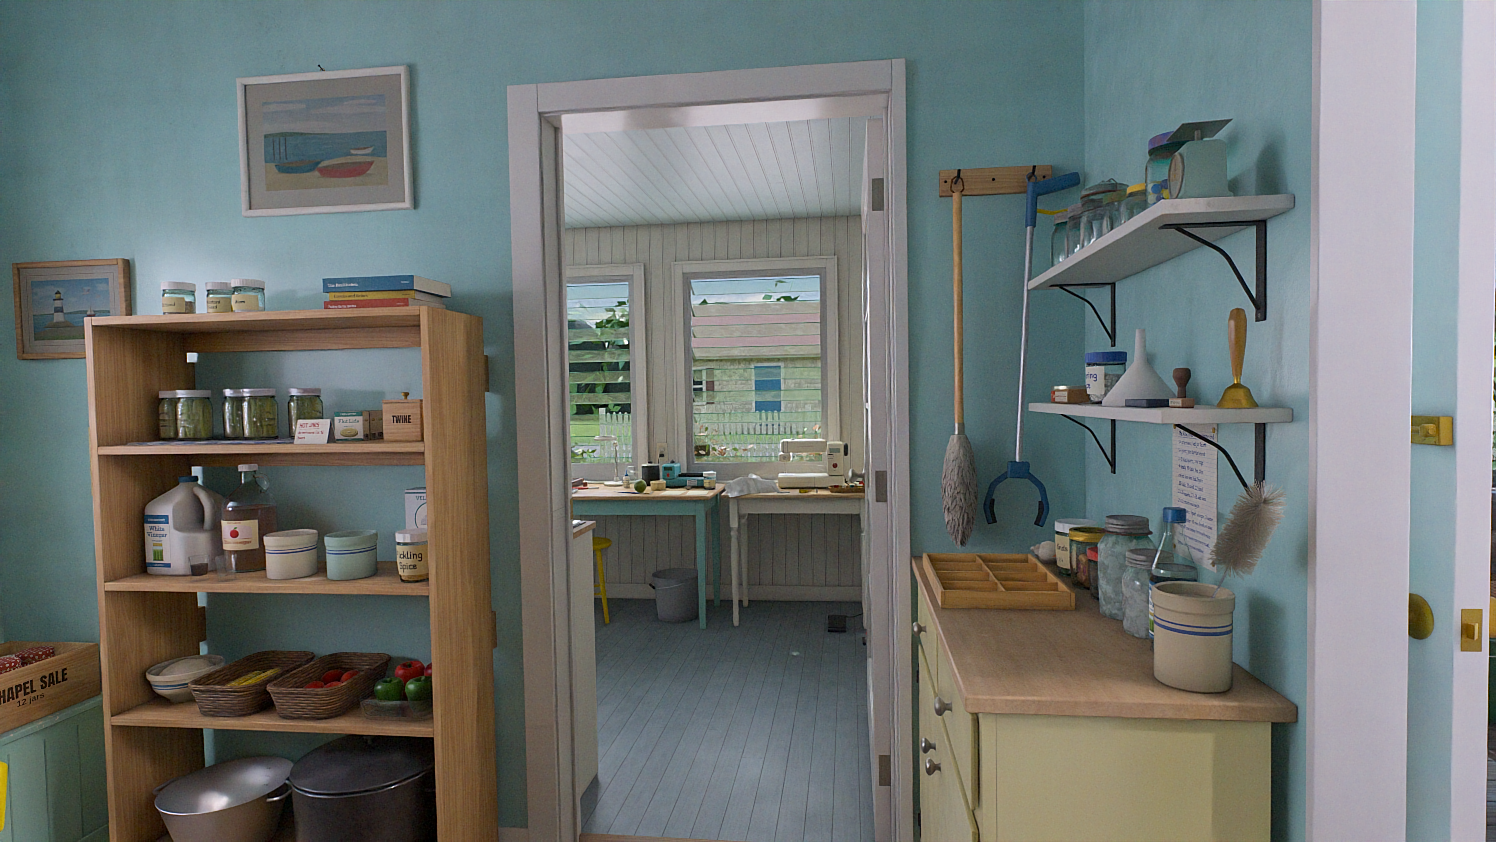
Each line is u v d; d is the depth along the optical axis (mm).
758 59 1982
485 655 2060
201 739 2211
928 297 1954
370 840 1811
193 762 2184
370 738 1945
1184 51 1332
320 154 2127
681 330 4811
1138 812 1059
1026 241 1877
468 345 1990
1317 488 966
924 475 1972
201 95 2172
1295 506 1018
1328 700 974
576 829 2217
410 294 1878
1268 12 1068
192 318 1872
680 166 3612
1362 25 940
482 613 2046
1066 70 1893
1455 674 1003
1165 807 1054
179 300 2000
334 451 1840
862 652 3816
